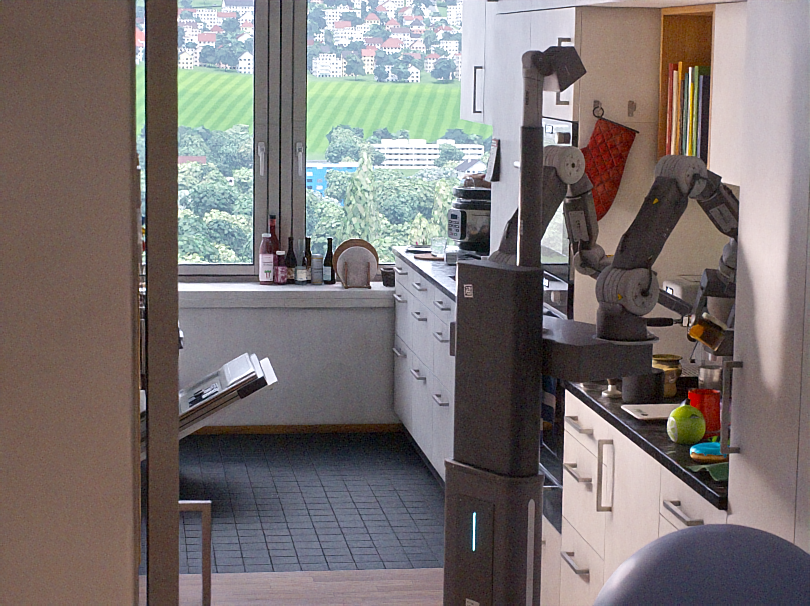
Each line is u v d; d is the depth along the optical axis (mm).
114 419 1323
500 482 4032
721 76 4717
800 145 3451
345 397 8955
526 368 4000
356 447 8633
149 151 2438
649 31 5259
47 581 1332
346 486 7854
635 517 4611
